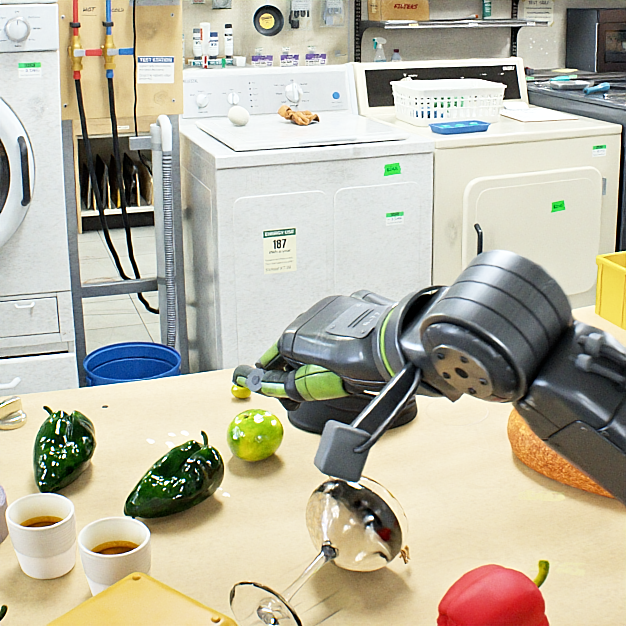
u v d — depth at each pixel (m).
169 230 2.685
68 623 0.572
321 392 0.562
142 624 0.580
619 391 0.440
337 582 0.760
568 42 6.675
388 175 2.756
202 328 2.809
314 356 0.564
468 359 0.443
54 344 2.408
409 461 0.988
